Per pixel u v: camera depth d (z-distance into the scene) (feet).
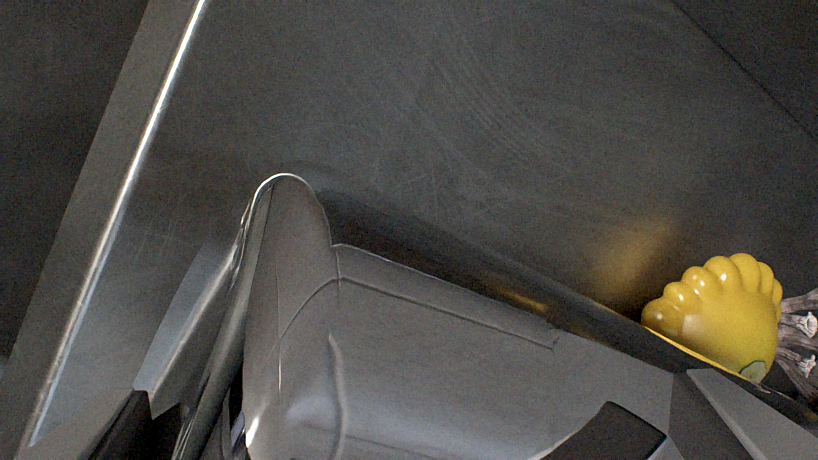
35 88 2.396
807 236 1.540
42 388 0.661
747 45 1.021
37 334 0.699
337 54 0.711
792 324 1.473
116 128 0.678
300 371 0.259
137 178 0.639
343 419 0.262
